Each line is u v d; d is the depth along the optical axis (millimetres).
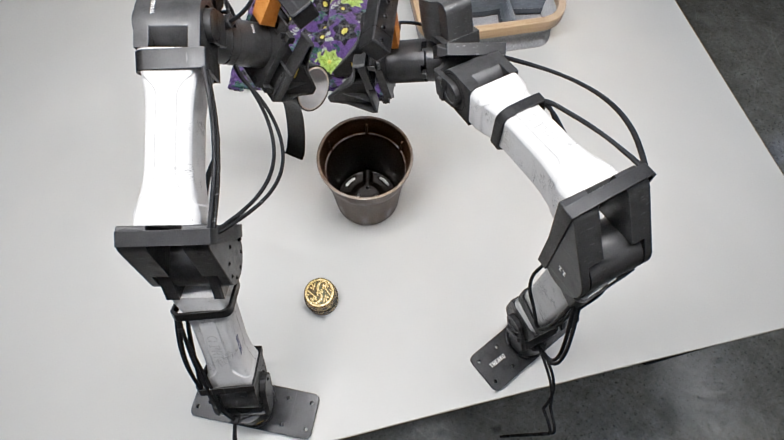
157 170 508
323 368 879
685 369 1624
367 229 982
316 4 1166
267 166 1038
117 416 849
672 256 960
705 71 1132
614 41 1167
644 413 1572
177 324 612
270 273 947
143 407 854
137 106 1096
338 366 880
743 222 988
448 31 623
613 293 932
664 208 1000
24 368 880
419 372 876
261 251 964
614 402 1584
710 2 2240
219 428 841
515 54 1152
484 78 616
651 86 1116
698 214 995
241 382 704
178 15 521
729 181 1023
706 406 1580
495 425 1557
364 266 952
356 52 744
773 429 1555
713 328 907
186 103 517
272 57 667
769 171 1032
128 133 1069
